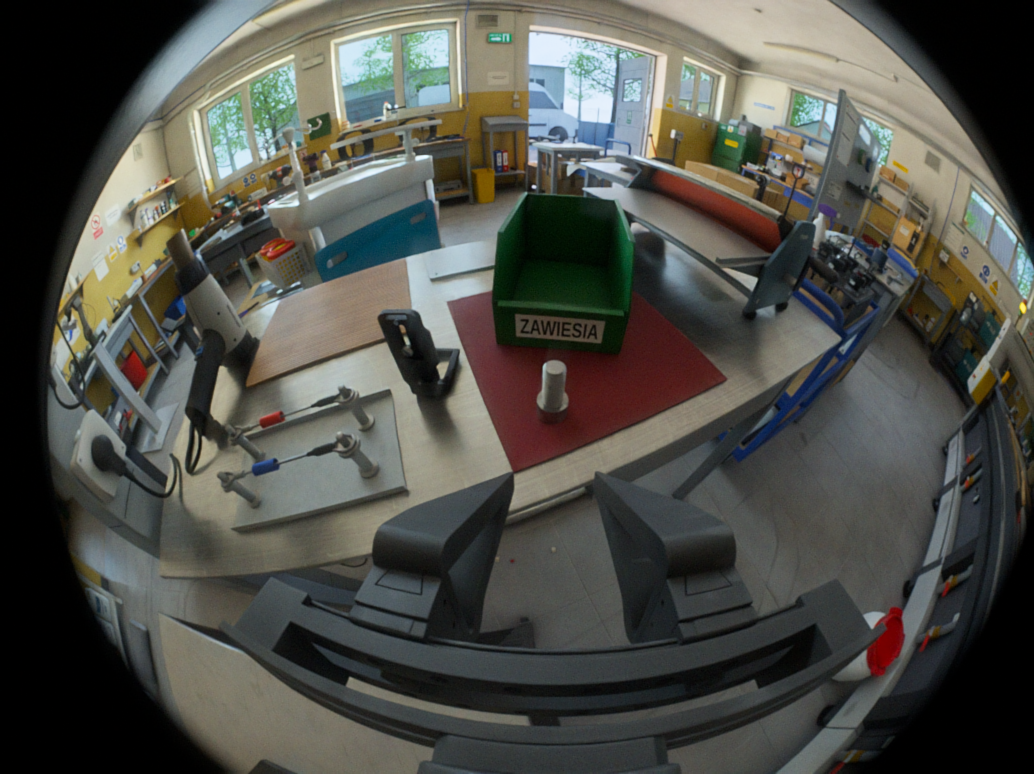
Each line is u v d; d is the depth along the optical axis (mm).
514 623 789
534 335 354
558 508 1070
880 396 1434
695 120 3931
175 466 209
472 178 3451
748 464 1169
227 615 550
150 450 928
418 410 309
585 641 747
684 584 56
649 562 93
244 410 294
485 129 3096
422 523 72
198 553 156
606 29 2390
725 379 341
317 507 217
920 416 1276
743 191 2662
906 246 1727
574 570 916
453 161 3433
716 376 344
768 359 375
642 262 547
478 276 494
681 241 382
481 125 3183
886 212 2154
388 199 954
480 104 2946
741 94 3427
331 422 290
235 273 2737
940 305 1574
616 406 313
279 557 187
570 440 285
